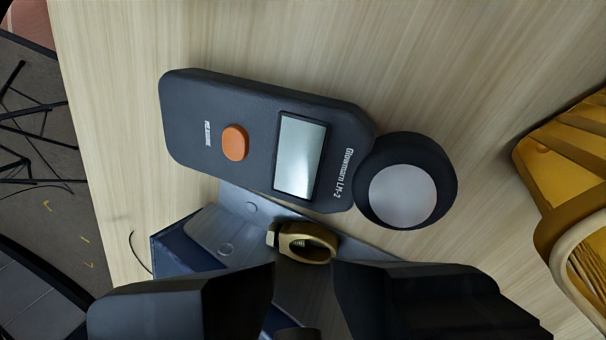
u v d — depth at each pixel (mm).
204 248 173
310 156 133
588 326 164
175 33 148
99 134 209
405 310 58
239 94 128
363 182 130
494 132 126
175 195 218
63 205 2053
